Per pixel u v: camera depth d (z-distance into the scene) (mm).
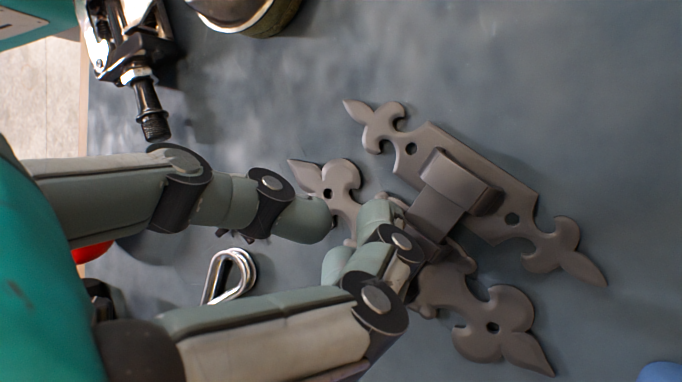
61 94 1830
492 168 164
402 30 179
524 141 162
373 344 71
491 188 154
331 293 70
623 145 146
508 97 162
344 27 191
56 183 81
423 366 193
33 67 1907
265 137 221
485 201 157
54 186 80
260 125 221
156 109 230
